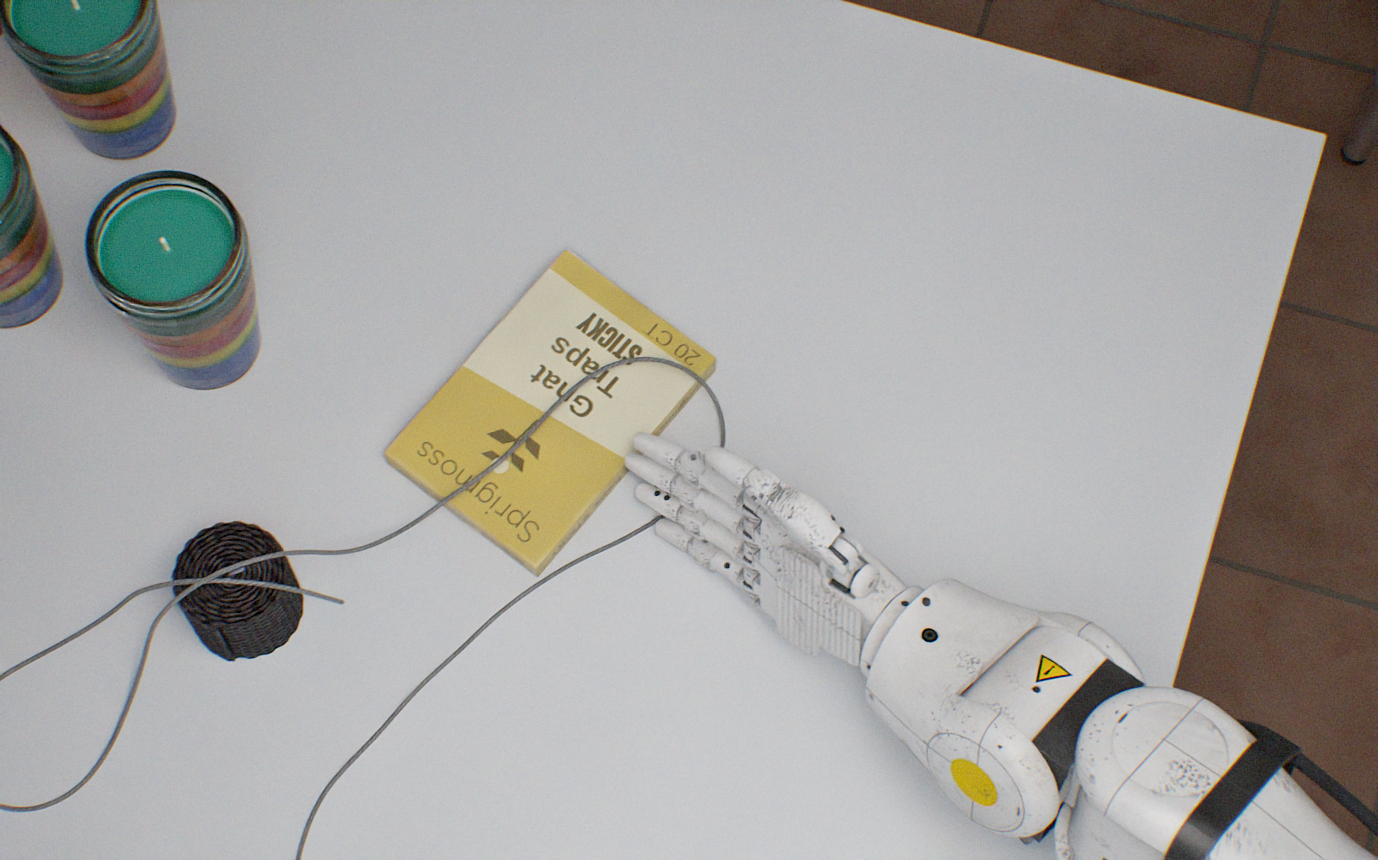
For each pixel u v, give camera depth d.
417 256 1.509
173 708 1.412
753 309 1.496
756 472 1.304
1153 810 1.210
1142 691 1.255
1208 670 2.191
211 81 1.551
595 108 1.544
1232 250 1.507
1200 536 1.444
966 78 1.549
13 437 1.469
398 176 1.528
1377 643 2.199
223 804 1.393
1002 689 1.270
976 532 1.446
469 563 1.441
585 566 1.440
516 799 1.392
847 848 1.382
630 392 1.458
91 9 1.425
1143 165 1.528
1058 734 1.253
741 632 1.425
